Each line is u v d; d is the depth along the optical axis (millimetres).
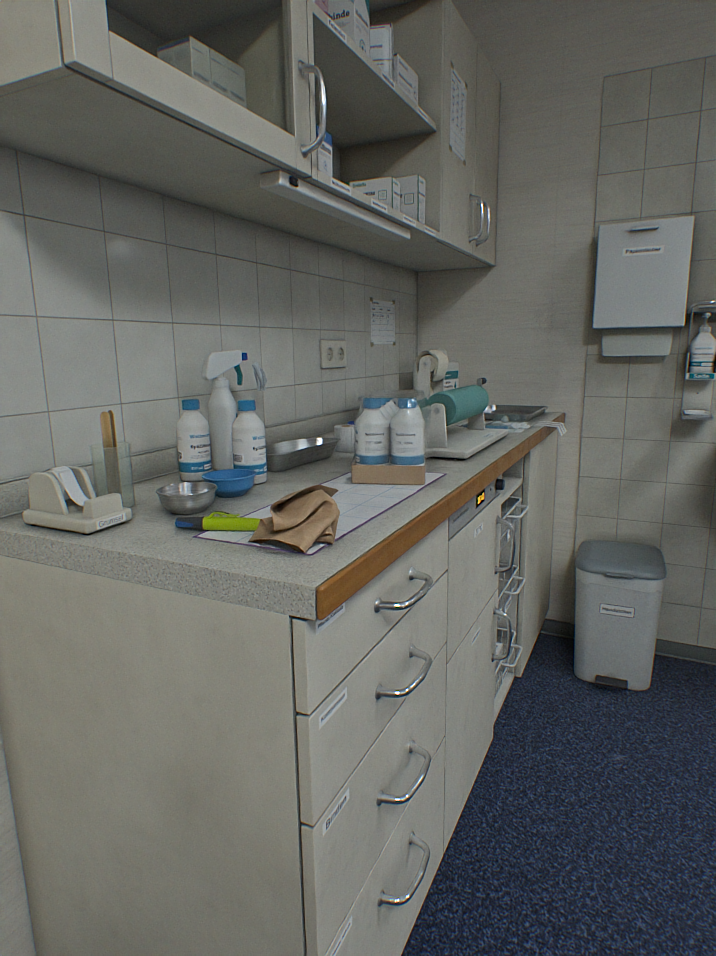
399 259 2031
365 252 1874
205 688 722
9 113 755
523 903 1252
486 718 1500
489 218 1957
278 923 747
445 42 1593
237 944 790
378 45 1365
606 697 1982
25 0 638
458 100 1721
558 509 2322
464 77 1754
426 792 1085
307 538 720
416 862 1063
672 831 1431
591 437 2209
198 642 712
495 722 1859
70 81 669
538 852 1378
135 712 789
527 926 1202
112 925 913
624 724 1839
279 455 1187
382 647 840
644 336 2011
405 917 1031
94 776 858
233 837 752
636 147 1972
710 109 1867
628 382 2119
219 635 695
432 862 1157
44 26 634
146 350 1150
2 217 882
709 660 2178
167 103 745
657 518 2164
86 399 1037
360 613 764
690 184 1927
